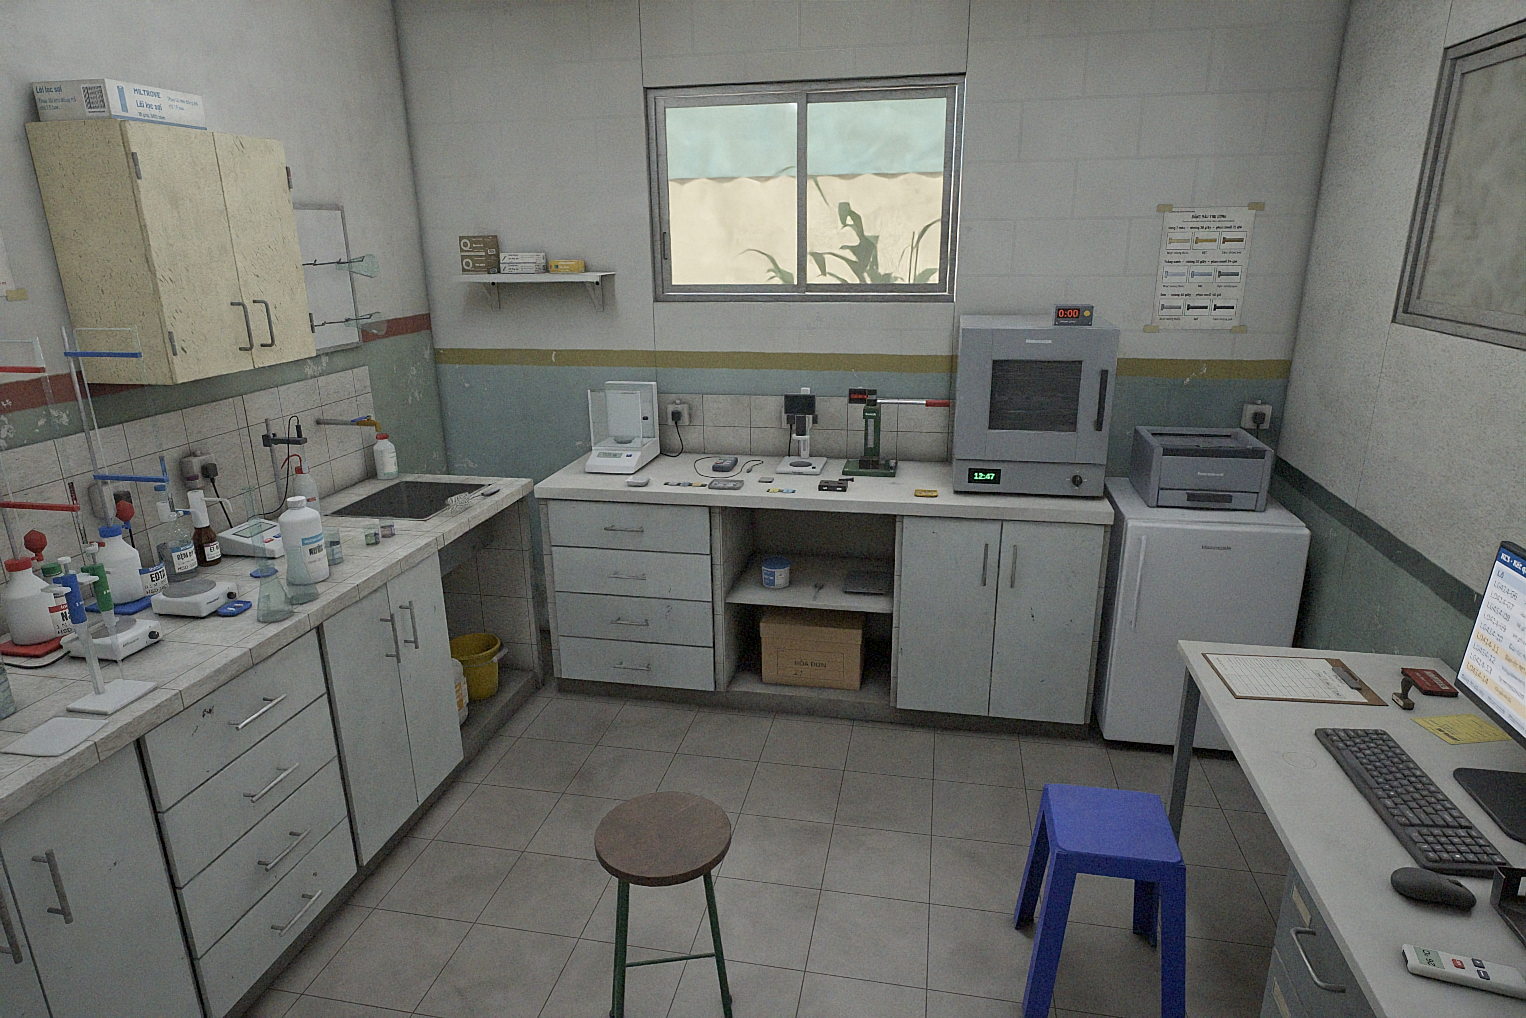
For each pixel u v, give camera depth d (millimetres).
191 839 1937
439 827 2839
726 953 2327
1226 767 3095
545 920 2448
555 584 3477
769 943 2358
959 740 3281
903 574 3182
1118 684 3125
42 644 2067
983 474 3128
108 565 2250
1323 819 1624
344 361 3345
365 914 2478
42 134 2150
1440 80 2371
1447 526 2224
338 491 3323
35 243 2193
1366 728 1915
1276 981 1648
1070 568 3057
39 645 2062
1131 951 2315
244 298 2483
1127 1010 2141
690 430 3792
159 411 2563
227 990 2059
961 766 3122
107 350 2292
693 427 3786
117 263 2212
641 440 3544
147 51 2471
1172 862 1968
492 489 3244
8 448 2152
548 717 3476
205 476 2651
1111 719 3167
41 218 2205
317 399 3189
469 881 2599
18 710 1801
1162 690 3100
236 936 2078
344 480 3355
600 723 3428
